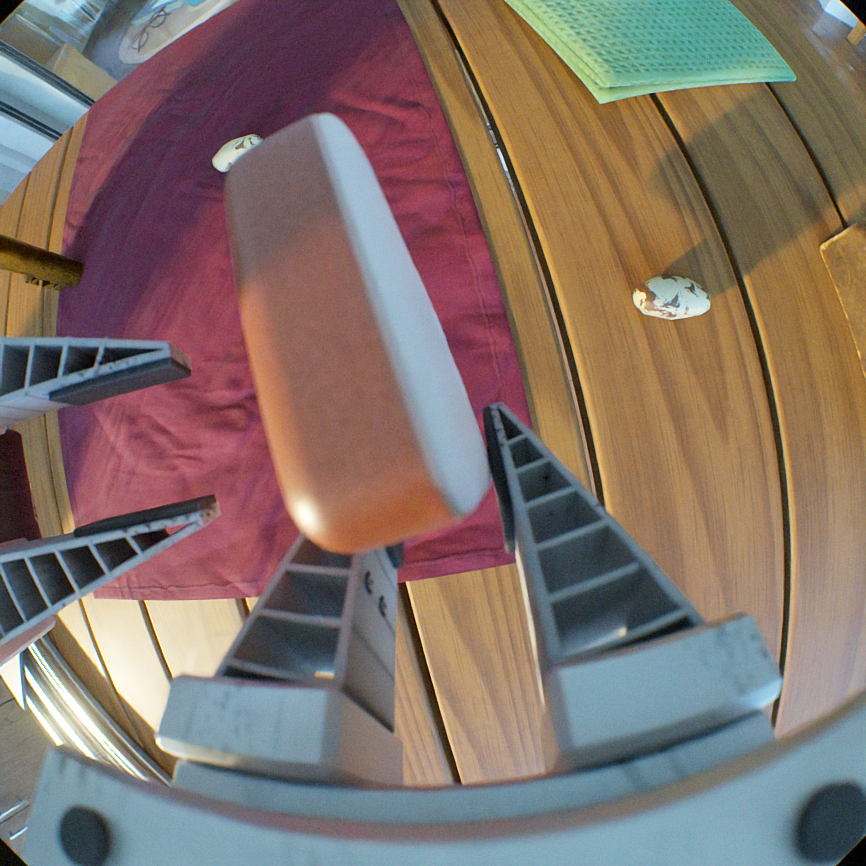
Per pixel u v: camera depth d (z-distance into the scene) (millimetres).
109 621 213
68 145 235
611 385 152
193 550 191
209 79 192
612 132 147
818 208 126
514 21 153
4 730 629
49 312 223
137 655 208
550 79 152
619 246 150
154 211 197
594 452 158
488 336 160
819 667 128
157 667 204
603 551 63
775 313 136
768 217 134
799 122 123
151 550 68
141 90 208
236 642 52
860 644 122
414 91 164
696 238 142
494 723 163
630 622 59
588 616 55
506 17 154
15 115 273
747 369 140
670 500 148
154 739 212
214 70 191
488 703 163
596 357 153
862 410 126
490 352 160
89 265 211
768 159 131
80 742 213
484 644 163
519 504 67
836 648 126
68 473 216
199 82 194
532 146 155
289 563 64
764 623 137
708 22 122
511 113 156
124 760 197
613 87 140
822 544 131
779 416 138
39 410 73
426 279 165
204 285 187
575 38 135
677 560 147
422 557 167
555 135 153
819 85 115
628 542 55
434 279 164
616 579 50
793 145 126
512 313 159
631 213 148
